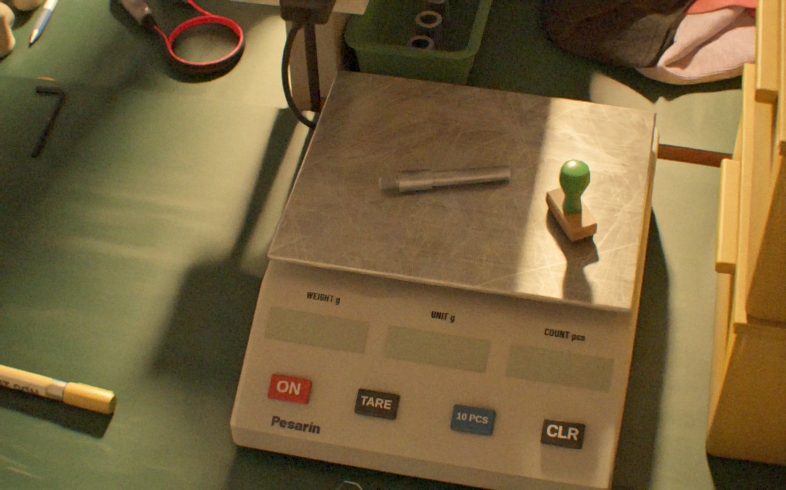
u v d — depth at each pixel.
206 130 1.262
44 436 1.034
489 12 1.368
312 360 1.007
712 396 1.008
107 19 1.414
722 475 0.992
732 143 1.231
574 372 0.981
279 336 1.016
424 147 1.093
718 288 1.093
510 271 1.002
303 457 1.017
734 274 0.971
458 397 0.985
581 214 1.017
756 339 0.896
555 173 1.069
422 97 1.133
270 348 1.014
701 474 0.994
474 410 0.976
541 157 1.082
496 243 1.021
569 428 0.963
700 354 1.070
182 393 1.060
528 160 1.080
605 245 1.017
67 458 1.020
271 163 1.229
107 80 1.346
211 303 1.121
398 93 1.138
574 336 0.991
